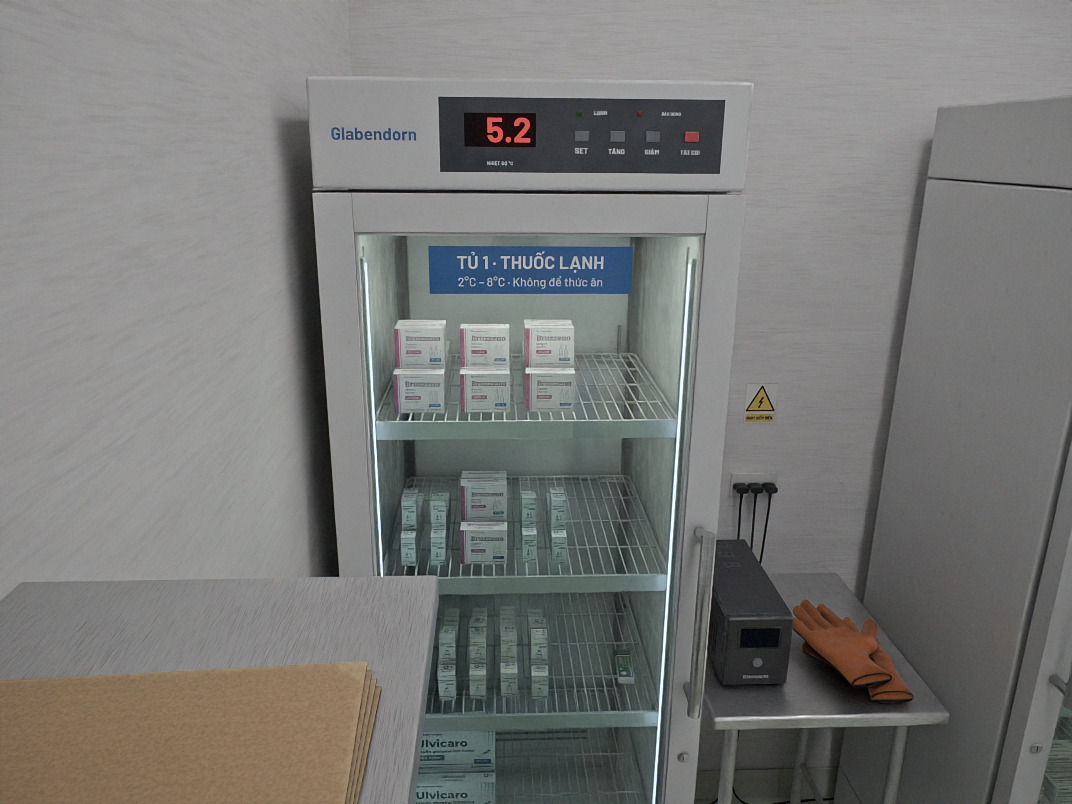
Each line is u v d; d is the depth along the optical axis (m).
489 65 1.755
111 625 0.441
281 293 1.159
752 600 1.683
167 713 0.354
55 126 0.564
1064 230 1.366
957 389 1.683
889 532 1.977
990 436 1.572
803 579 2.097
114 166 0.651
